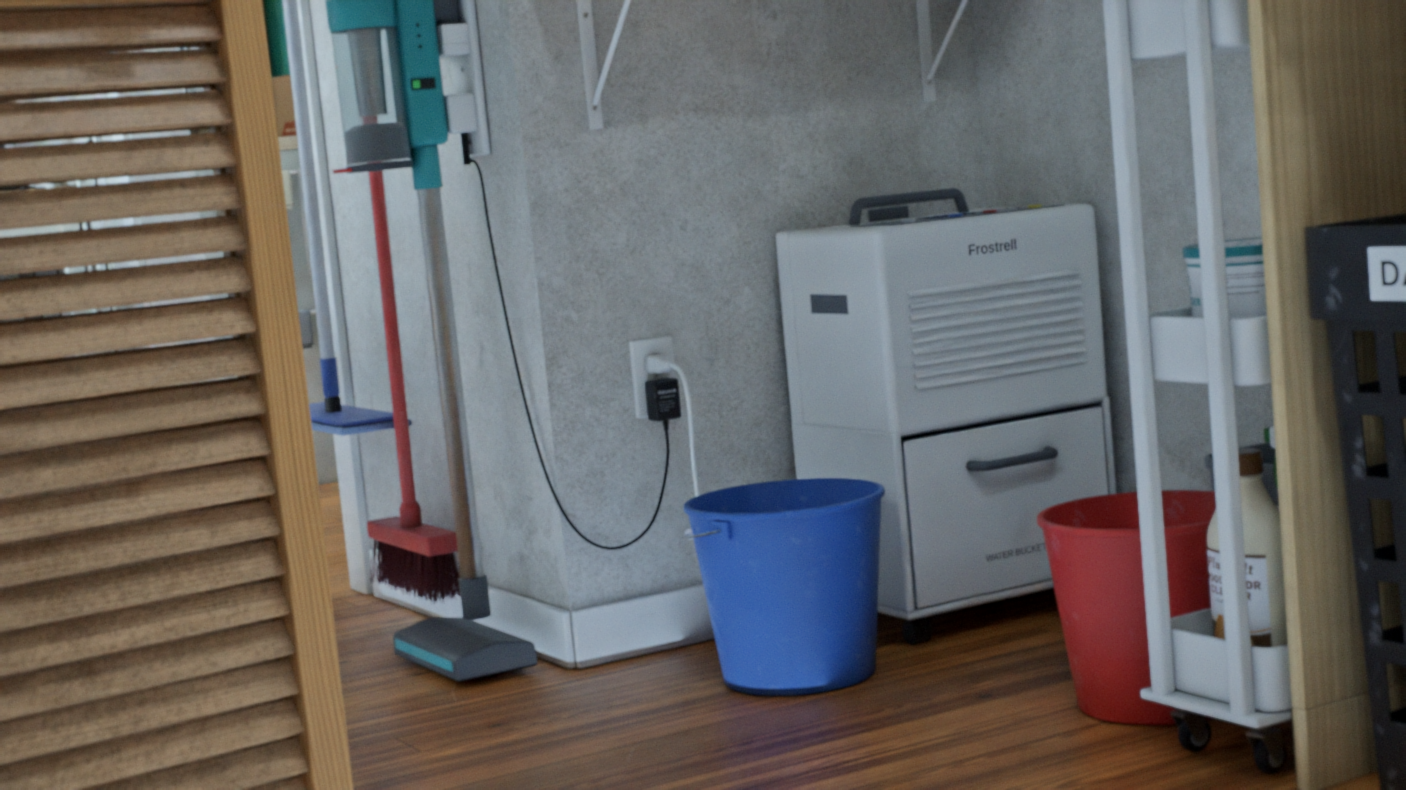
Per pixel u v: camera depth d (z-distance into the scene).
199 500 1.401
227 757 1.430
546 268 2.949
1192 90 2.132
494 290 3.075
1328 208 2.128
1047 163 3.172
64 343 1.347
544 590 3.065
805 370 3.052
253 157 1.407
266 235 1.414
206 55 1.401
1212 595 2.302
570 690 2.880
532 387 3.004
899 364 2.874
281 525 1.431
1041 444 3.001
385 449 3.568
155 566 1.395
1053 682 2.684
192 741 1.409
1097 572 2.428
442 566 3.215
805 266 3.013
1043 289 2.984
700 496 2.867
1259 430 2.857
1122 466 3.116
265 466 1.436
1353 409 2.064
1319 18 2.109
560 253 2.958
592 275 2.985
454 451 3.043
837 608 2.719
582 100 2.963
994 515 2.967
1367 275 2.001
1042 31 3.141
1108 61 2.237
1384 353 2.017
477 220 3.094
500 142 2.985
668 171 3.036
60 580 1.419
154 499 1.386
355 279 3.583
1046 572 3.018
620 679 2.915
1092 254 3.029
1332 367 2.081
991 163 3.292
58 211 1.342
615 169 2.994
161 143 1.385
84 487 1.419
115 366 1.372
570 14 2.947
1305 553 2.138
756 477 3.135
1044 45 3.141
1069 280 3.011
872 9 3.194
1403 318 1.971
